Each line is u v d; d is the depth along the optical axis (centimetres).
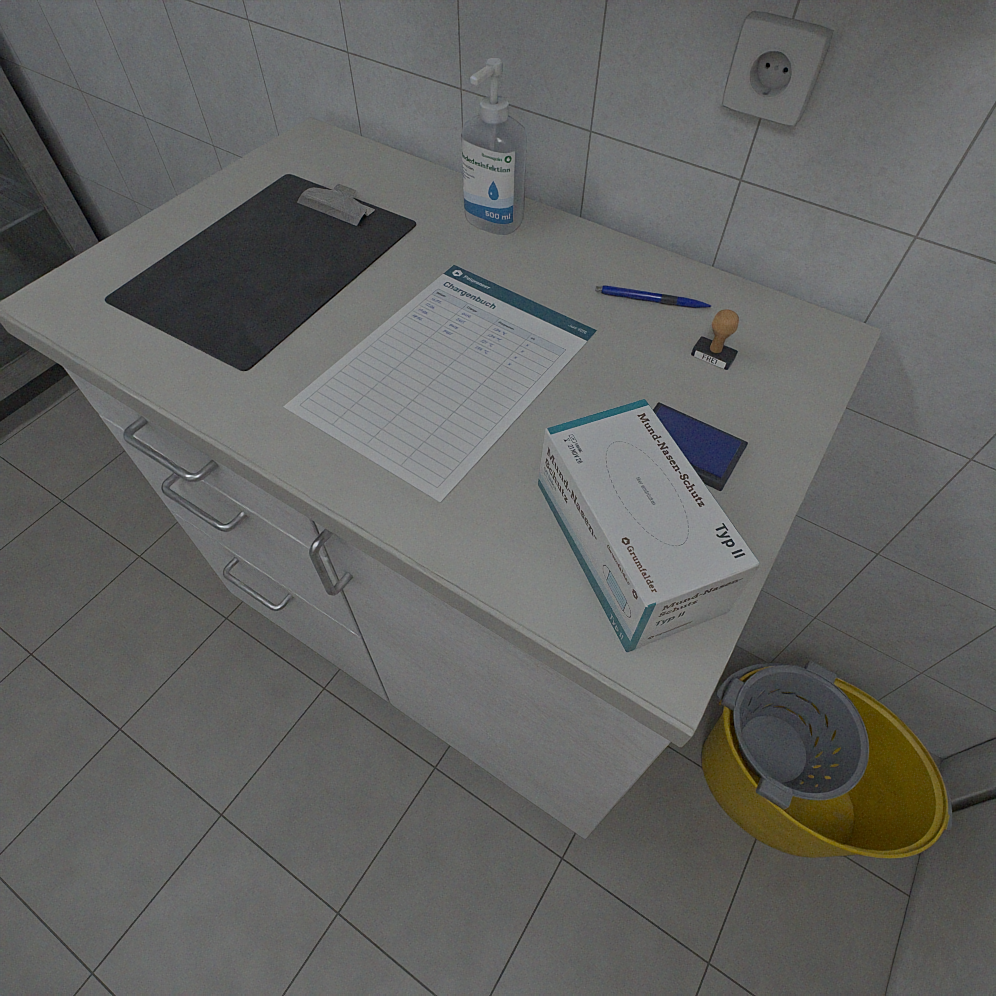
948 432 84.4
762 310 78.8
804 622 129.4
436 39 85.5
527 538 60.3
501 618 55.8
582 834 115.6
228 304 77.8
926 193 67.3
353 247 84.3
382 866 123.7
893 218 70.6
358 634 102.6
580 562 58.3
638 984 114.0
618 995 113.1
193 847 125.1
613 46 74.1
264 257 82.9
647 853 125.4
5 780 131.4
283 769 133.2
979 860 107.2
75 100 143.0
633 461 54.6
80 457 177.8
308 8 93.1
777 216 77.2
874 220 71.8
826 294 80.6
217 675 144.1
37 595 154.5
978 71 58.6
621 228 90.0
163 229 86.5
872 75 63.0
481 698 88.3
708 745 129.5
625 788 80.3
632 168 83.0
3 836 125.8
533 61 80.4
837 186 71.4
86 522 166.1
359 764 134.0
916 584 105.9
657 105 76.0
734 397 70.6
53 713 139.0
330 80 100.0
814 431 68.0
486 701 88.0
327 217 88.0
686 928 118.7
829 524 107.2
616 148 82.4
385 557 60.9
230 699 141.1
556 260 83.8
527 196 94.9
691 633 55.2
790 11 63.0
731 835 127.4
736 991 113.6
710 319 77.7
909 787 114.7
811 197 73.7
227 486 84.3
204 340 74.2
